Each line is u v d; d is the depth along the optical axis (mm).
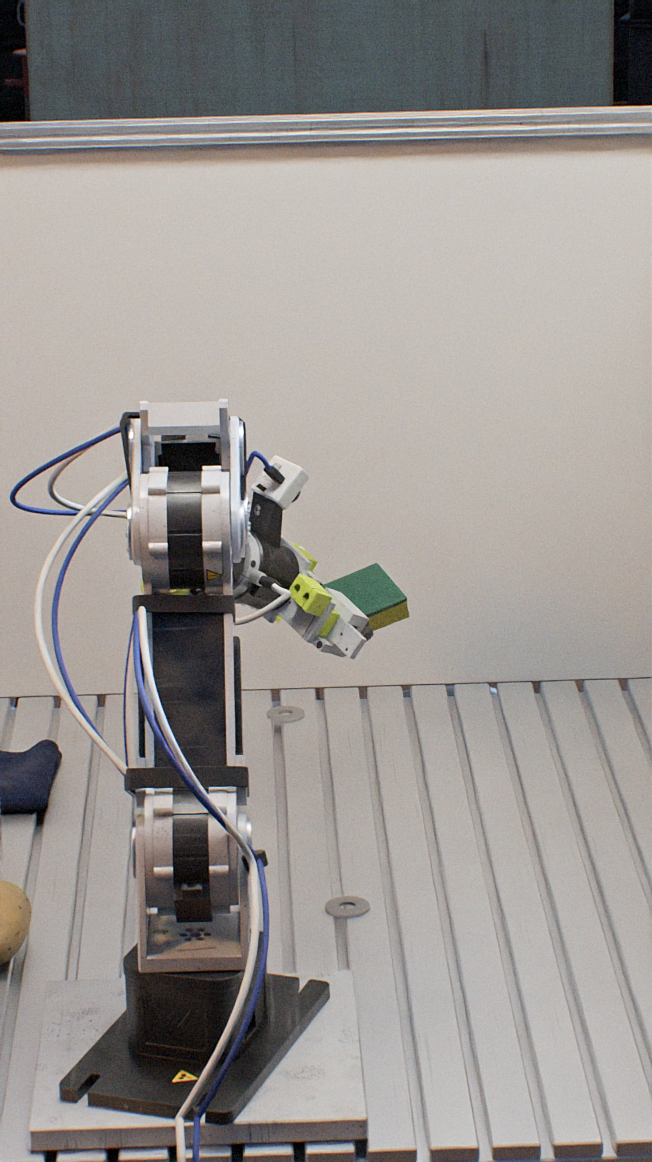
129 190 2697
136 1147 2003
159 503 2085
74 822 2546
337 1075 2058
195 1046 2058
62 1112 2015
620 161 2704
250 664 2842
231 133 2669
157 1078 2038
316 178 2700
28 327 2733
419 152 2695
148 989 2056
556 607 2835
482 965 2261
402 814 2548
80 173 2691
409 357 2754
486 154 2698
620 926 2323
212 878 2037
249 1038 2079
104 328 2736
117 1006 2167
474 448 2783
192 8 3712
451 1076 2091
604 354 2760
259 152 2691
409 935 2315
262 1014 2103
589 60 3753
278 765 2695
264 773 2645
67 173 2691
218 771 2060
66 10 3706
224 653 2096
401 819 2537
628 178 2709
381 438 2777
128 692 2073
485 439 2781
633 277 2738
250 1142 2003
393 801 2576
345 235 2717
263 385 2758
